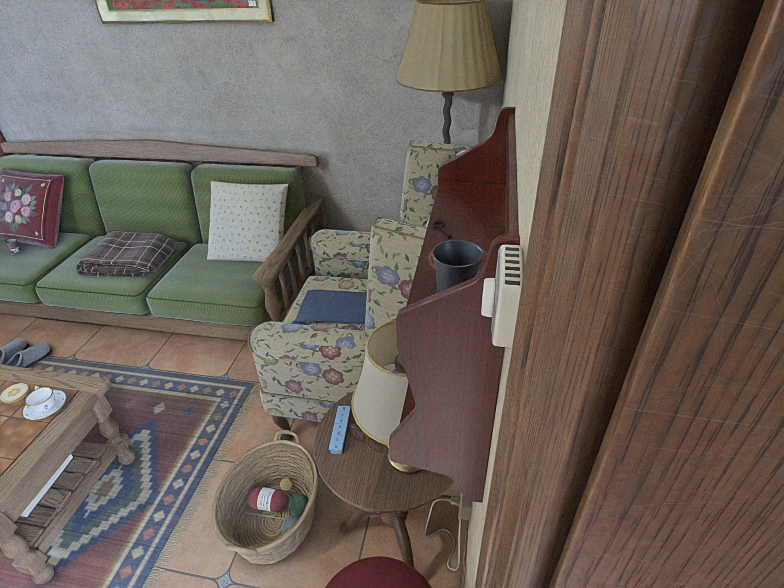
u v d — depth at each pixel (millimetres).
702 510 164
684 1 90
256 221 2443
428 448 825
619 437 150
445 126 2214
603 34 133
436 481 1326
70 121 2869
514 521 246
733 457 146
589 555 194
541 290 204
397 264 1451
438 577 1690
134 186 2688
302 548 1785
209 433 2204
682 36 92
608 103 125
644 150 106
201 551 1788
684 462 151
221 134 2735
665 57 96
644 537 179
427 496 1292
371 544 1788
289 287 2609
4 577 1733
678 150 103
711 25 89
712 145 101
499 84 2307
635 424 145
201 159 2742
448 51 1883
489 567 354
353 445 1427
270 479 1992
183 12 2365
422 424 790
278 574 1716
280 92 2528
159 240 2579
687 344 125
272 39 2379
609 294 128
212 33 2416
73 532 1856
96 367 2567
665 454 151
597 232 126
